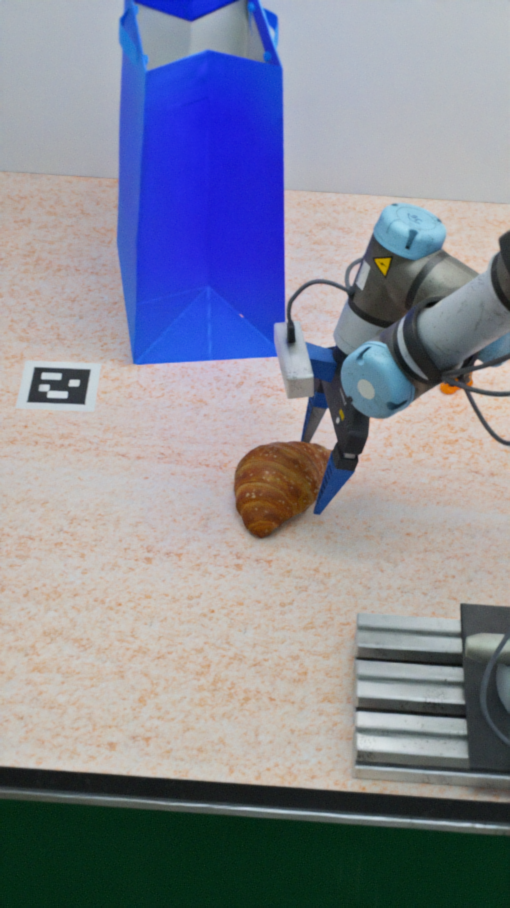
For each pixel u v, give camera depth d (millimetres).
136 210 1526
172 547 1423
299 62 1805
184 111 1470
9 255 1786
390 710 1263
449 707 1246
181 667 1311
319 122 1856
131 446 1532
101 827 1938
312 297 1744
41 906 1848
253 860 1909
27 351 1646
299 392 1357
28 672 1300
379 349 1203
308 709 1281
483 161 1879
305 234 1845
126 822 1945
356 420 1369
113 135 1886
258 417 1575
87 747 1242
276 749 1248
